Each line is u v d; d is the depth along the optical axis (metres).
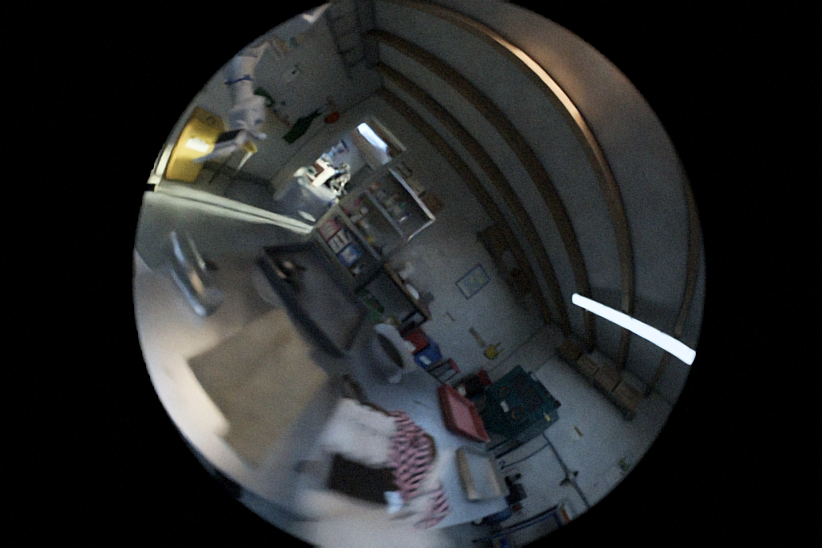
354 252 1.944
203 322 0.127
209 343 0.123
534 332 2.838
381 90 1.687
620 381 0.911
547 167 1.012
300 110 1.219
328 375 0.329
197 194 0.591
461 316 2.609
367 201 2.165
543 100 0.559
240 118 0.149
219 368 0.119
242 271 0.264
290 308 0.360
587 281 1.323
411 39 0.618
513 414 1.453
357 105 1.781
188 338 0.088
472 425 0.701
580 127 0.445
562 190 1.035
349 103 1.667
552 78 0.363
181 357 0.063
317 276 0.565
